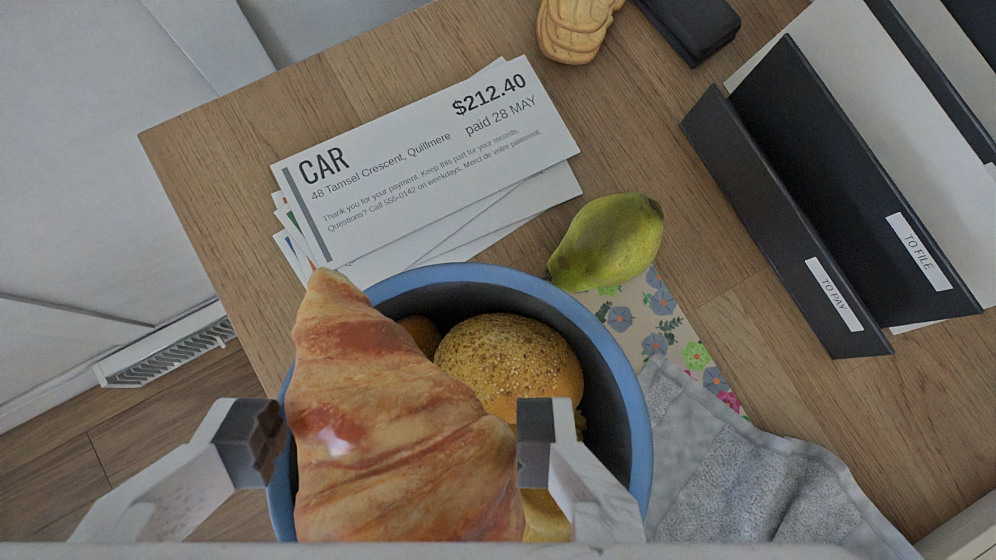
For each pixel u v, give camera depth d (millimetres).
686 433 384
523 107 421
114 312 859
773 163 430
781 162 421
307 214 392
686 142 434
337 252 389
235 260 389
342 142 404
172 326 987
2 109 440
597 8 408
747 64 422
